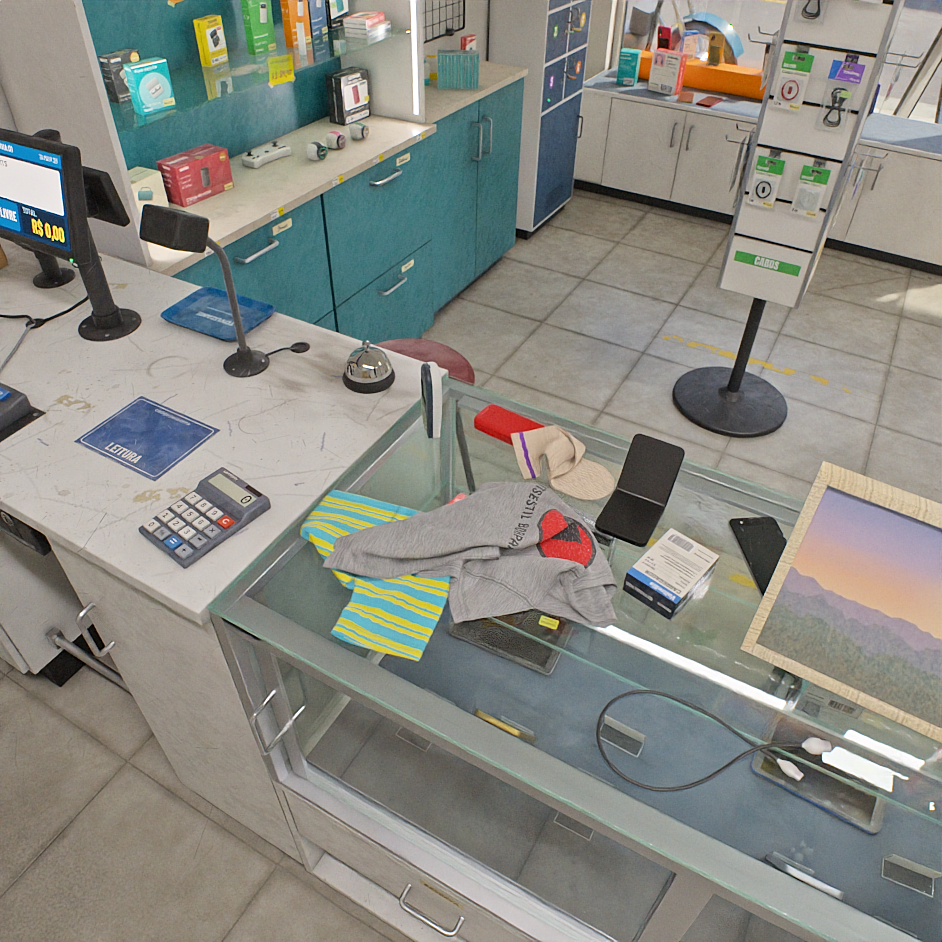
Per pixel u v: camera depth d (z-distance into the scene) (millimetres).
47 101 1516
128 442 1085
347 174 2130
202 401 1162
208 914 1468
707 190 3841
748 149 2139
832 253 3715
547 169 3586
